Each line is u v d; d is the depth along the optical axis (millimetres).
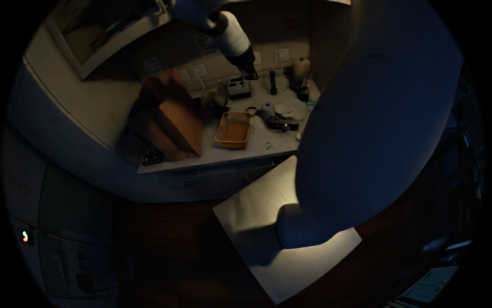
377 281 819
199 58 808
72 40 242
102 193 1484
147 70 803
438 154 1118
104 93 561
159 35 608
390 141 50
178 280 1197
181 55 769
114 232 1499
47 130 346
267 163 847
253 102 864
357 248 1063
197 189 1155
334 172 76
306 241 246
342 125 69
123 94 709
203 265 1254
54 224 634
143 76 834
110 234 1428
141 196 1305
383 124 51
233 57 346
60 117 332
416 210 992
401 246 894
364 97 57
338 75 73
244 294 1074
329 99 78
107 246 1301
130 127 775
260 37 720
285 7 537
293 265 472
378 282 808
